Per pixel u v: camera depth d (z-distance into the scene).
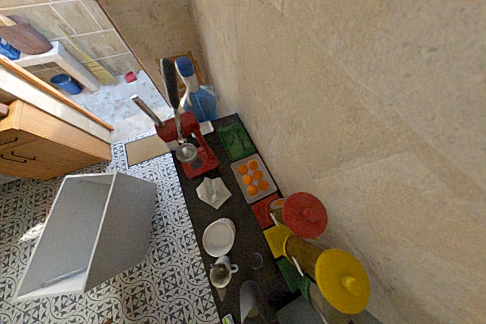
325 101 0.287
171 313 1.204
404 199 0.223
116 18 0.914
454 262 0.197
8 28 1.376
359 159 0.269
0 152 1.081
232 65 0.698
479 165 0.146
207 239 0.526
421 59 0.154
